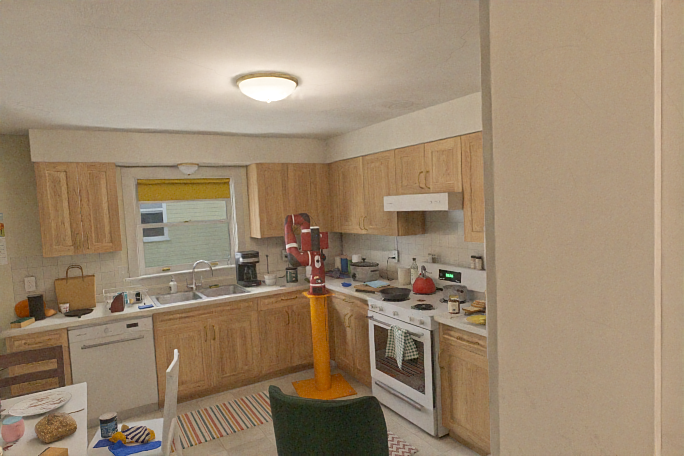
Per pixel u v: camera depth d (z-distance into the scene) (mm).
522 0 330
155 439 2414
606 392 298
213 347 3904
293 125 3802
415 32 1796
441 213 3744
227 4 1466
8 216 3596
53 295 3770
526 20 329
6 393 3337
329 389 3965
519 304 353
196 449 3109
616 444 295
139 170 4074
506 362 369
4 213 3582
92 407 3417
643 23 262
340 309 4198
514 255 354
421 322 3031
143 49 1838
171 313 3711
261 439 3200
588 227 300
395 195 3767
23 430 1890
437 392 3039
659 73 261
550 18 312
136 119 3236
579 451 318
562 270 319
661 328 272
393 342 3273
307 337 4389
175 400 2646
